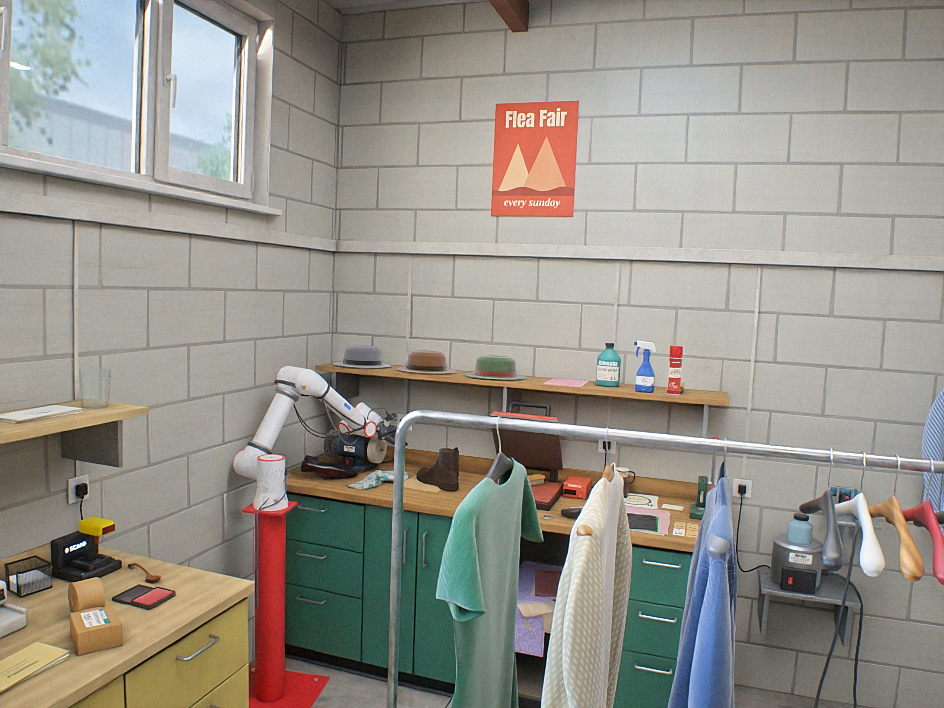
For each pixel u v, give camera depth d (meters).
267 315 3.325
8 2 2.044
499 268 3.577
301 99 3.457
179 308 2.757
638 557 2.806
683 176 3.258
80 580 2.091
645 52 3.273
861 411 3.079
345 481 3.395
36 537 2.193
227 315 3.043
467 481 3.494
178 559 2.841
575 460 3.518
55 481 2.252
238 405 3.161
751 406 3.231
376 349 3.630
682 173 3.259
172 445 2.771
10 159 1.957
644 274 3.347
